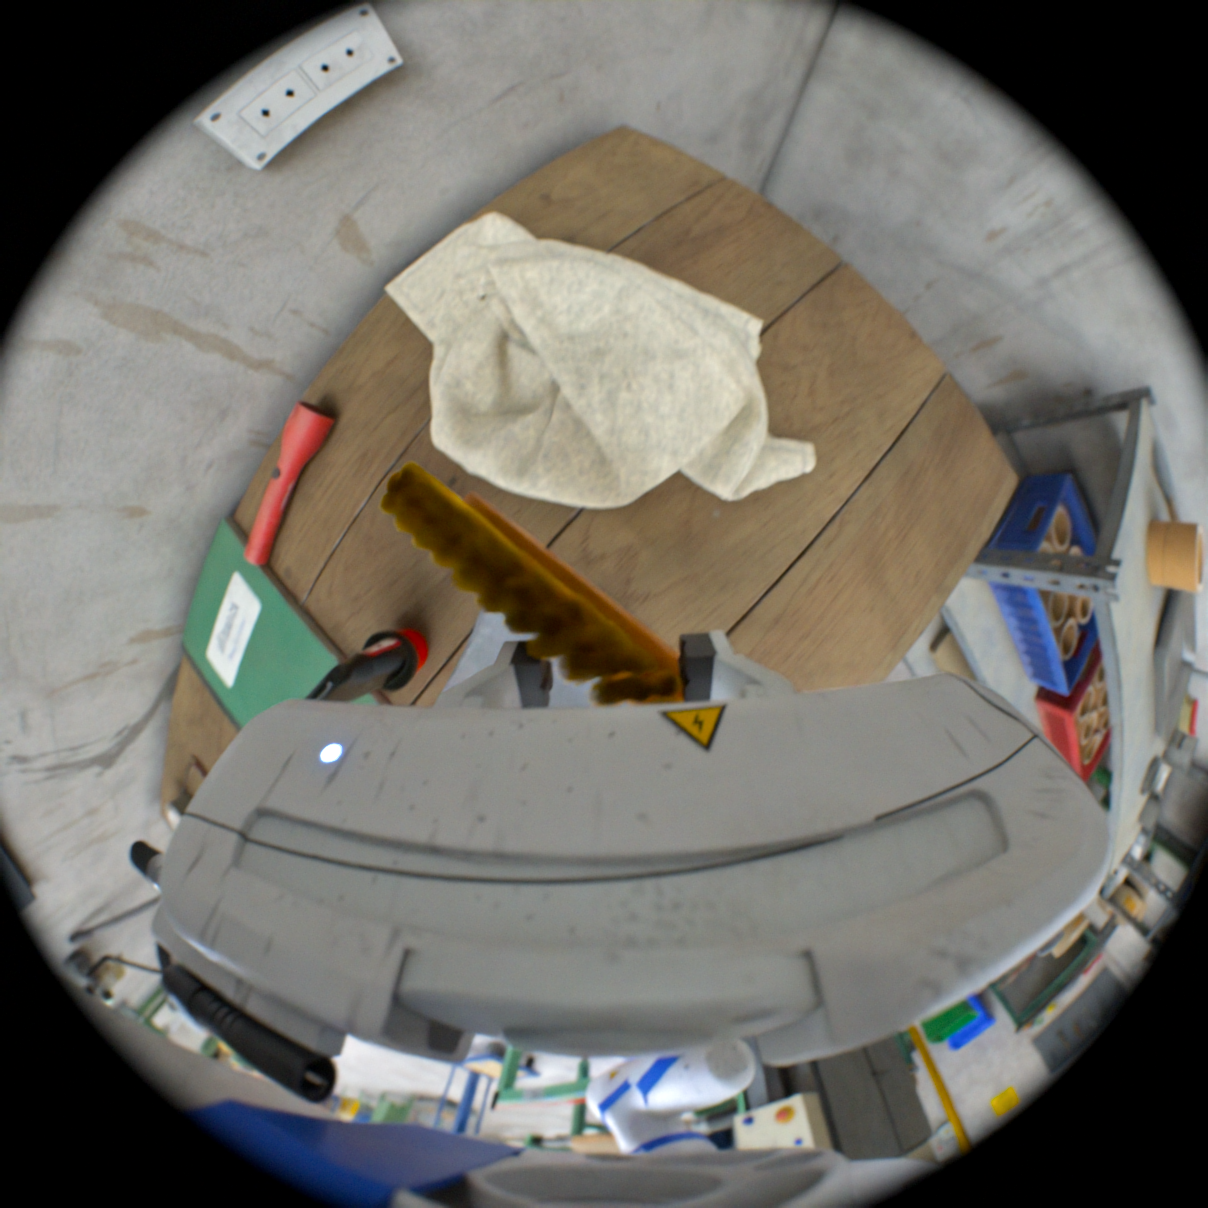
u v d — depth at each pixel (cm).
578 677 11.7
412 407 31.3
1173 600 18.1
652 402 27.2
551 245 26.4
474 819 6.1
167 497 24.4
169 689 39.0
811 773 6.3
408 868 5.4
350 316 30.1
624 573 32.6
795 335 28.6
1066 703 53.0
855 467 30.2
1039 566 32.9
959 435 28.6
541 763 7.2
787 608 32.3
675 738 7.6
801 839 5.3
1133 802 25.6
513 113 18.4
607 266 24.7
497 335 27.4
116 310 7.9
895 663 32.5
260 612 33.6
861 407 29.2
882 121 21.4
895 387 28.6
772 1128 42.8
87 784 23.0
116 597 22.8
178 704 38.5
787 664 33.0
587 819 6.1
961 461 29.1
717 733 7.6
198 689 37.5
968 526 30.0
